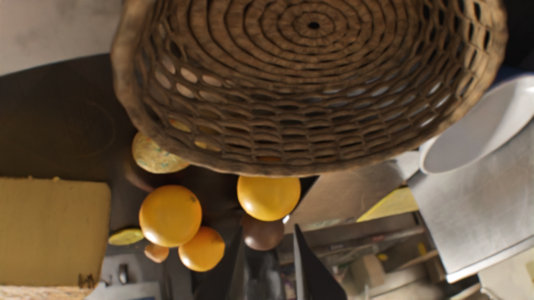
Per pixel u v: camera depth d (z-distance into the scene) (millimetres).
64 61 141
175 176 279
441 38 154
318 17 152
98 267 213
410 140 197
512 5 152
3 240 181
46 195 219
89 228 226
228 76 179
